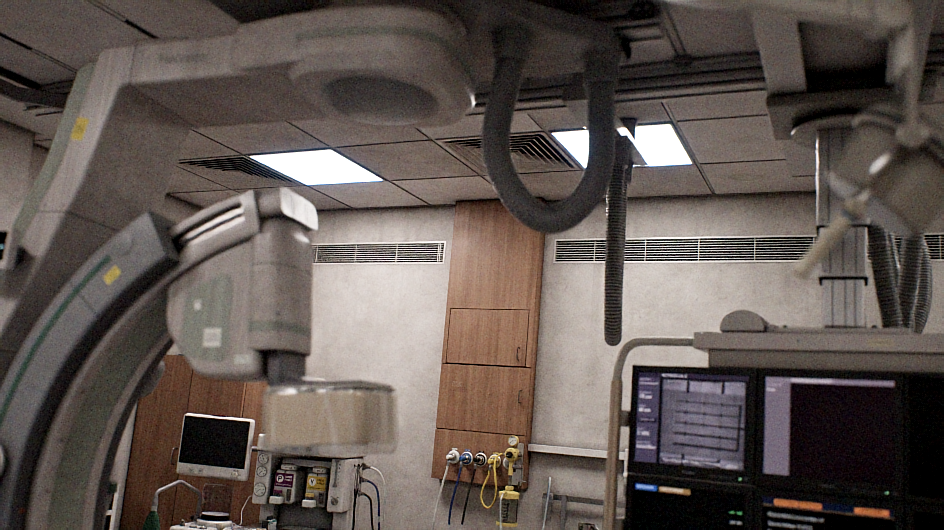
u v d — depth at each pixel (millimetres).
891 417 2424
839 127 2696
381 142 4225
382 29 2178
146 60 2443
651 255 4833
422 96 2334
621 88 3082
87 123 2451
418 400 5151
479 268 5050
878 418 2443
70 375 2329
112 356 2414
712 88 2946
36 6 2994
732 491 2626
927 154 1539
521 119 3744
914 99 1503
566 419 4729
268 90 2455
